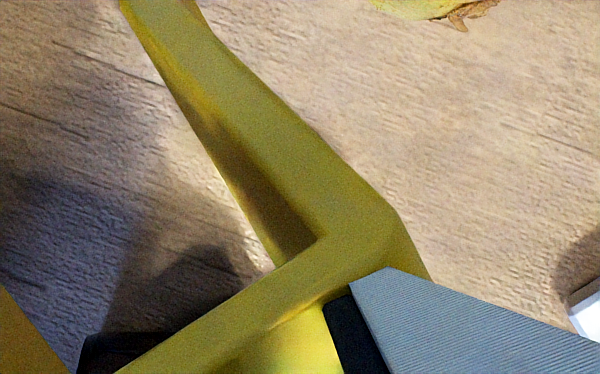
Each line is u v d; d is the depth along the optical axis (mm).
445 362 53
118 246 287
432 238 282
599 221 279
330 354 72
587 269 281
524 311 284
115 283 289
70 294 291
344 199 75
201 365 69
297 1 273
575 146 275
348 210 74
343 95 276
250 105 91
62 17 277
